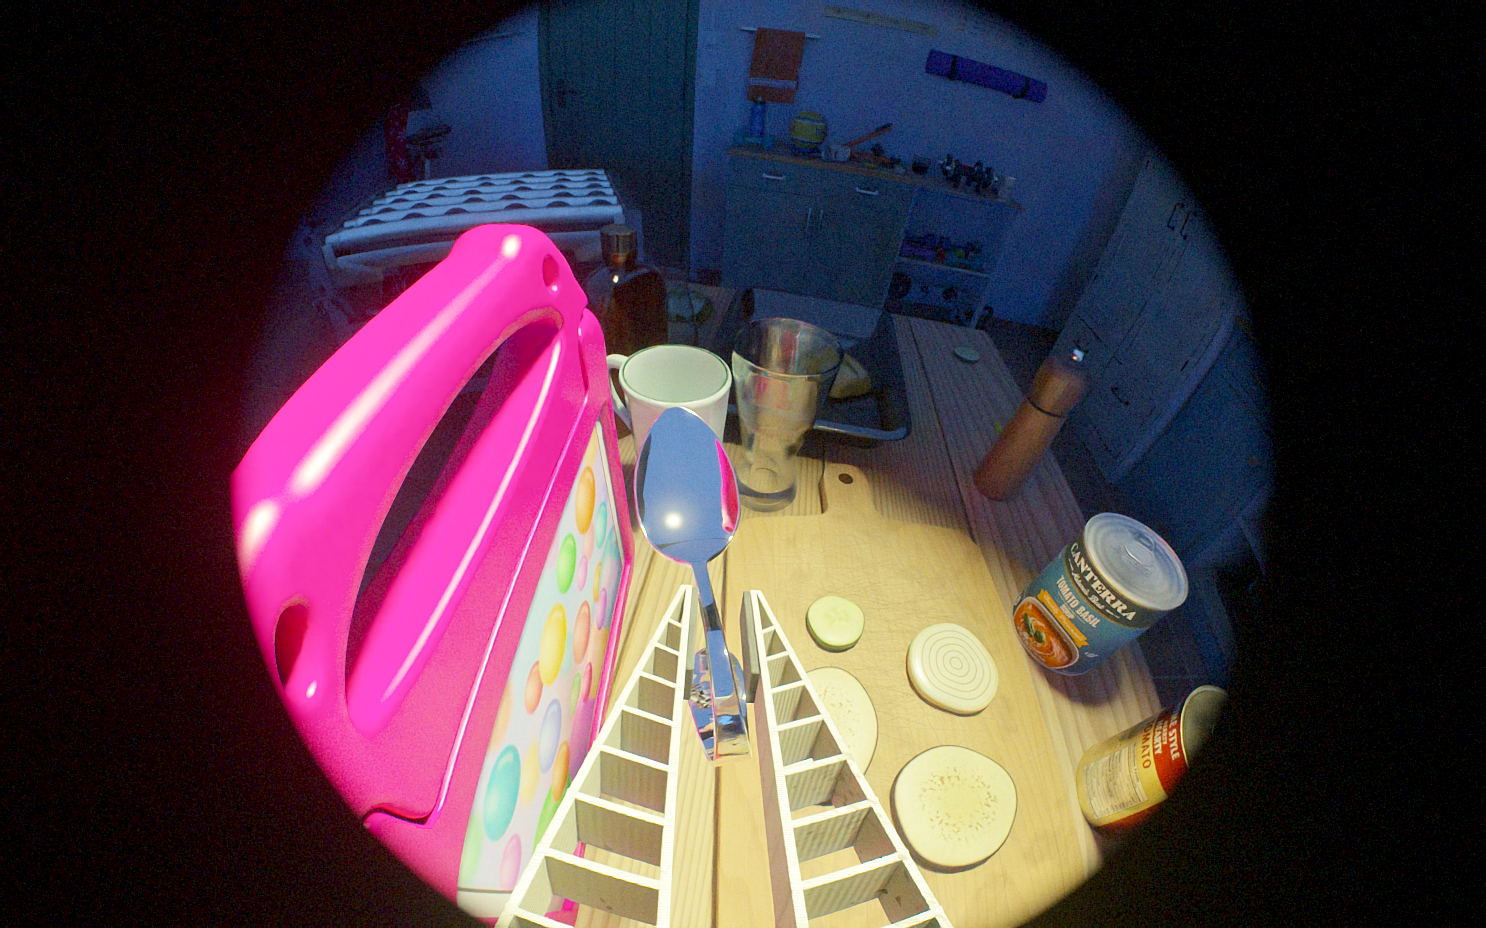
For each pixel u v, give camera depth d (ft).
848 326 2.387
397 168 5.585
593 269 9.423
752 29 6.194
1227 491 4.316
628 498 1.455
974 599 1.247
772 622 0.385
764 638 0.374
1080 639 1.061
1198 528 4.680
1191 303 4.854
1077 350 1.260
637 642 1.126
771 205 7.132
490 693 0.424
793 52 6.356
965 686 1.034
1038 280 8.627
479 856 0.411
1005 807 0.847
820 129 6.755
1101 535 1.058
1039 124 6.718
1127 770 0.814
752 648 0.354
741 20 6.248
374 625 0.328
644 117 7.433
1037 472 1.767
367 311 7.188
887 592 1.237
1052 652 1.139
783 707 0.321
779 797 0.234
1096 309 6.804
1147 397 5.567
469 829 0.398
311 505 0.214
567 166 8.109
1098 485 6.164
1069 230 7.860
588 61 6.807
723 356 1.920
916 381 2.145
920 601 1.227
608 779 0.253
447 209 4.209
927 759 0.917
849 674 1.041
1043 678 1.154
